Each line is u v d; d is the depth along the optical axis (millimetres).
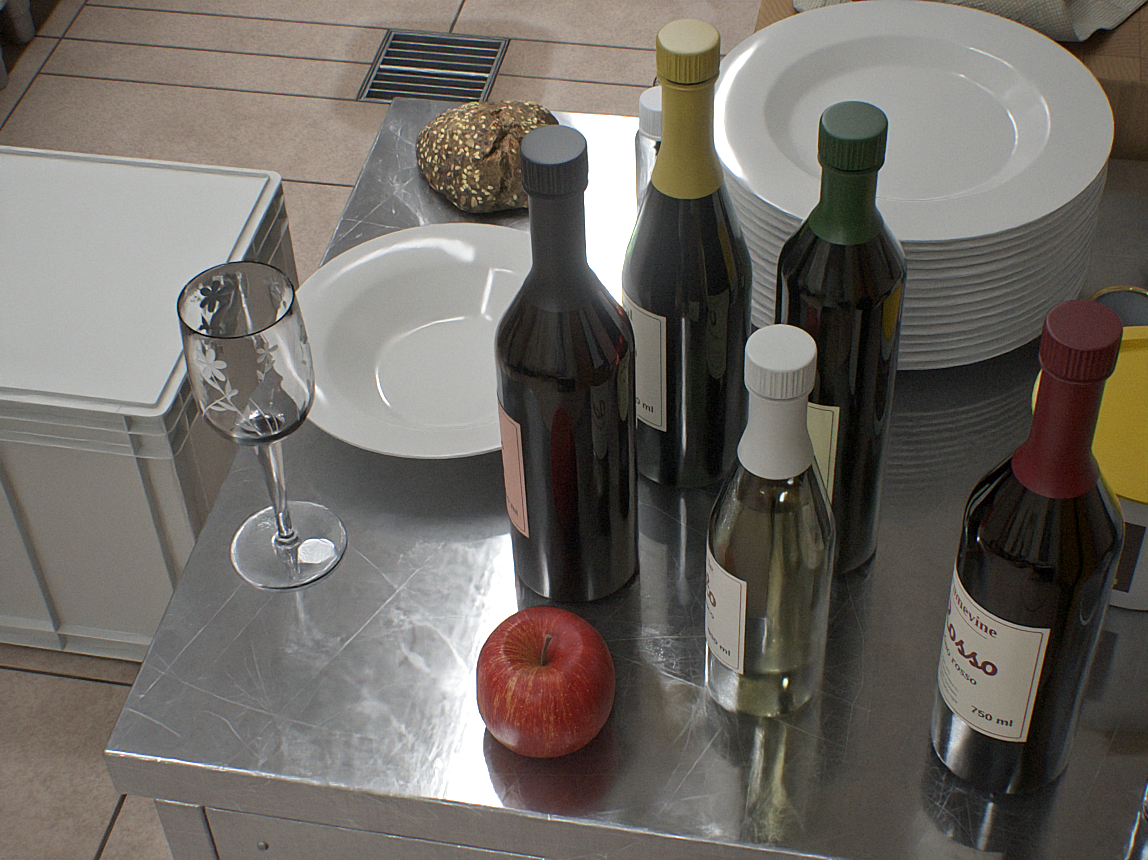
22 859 2033
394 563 1137
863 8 1311
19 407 1943
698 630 1093
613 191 1380
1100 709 1044
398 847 1057
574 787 1021
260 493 1182
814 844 991
